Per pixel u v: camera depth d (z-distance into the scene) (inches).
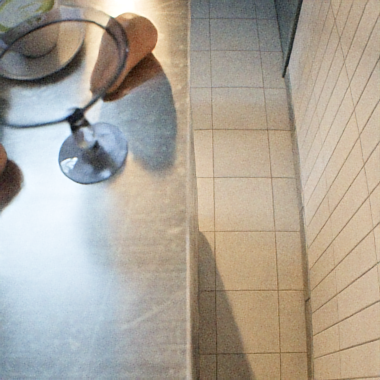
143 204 19.05
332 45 34.39
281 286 53.67
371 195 29.40
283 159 56.17
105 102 19.95
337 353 39.72
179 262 18.62
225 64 58.79
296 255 54.18
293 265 54.01
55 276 18.69
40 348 18.25
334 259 40.09
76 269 18.71
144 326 18.27
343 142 34.79
